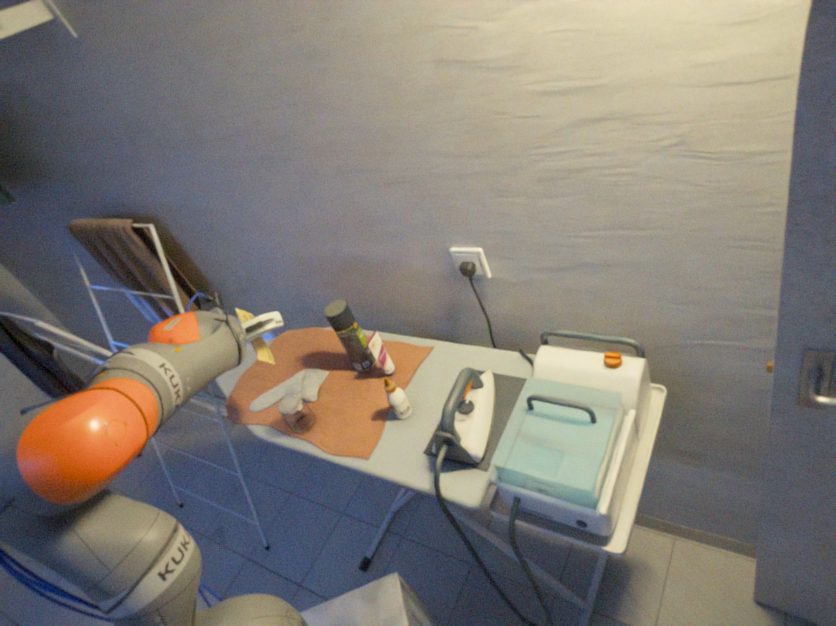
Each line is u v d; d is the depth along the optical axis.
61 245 2.517
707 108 0.836
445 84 1.017
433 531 2.088
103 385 0.751
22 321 3.305
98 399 0.707
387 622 1.187
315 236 1.546
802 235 0.775
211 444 2.861
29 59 1.584
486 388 1.257
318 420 1.424
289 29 1.093
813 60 0.630
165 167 1.653
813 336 0.882
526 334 1.418
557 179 1.048
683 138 0.886
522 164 1.061
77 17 1.360
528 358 1.317
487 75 0.966
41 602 2.488
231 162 1.486
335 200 1.395
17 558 2.741
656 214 1.004
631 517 1.029
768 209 0.901
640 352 1.087
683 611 1.627
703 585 1.658
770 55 0.751
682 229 1.001
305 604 2.050
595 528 0.992
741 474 1.412
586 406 0.989
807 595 1.431
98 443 0.672
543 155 1.026
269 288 1.887
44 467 0.648
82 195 2.050
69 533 0.715
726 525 1.608
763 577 1.471
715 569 1.678
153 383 0.846
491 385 1.275
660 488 1.633
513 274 1.284
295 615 0.886
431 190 1.218
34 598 2.519
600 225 1.077
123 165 1.759
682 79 0.824
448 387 1.354
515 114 0.994
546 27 0.863
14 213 2.509
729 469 1.421
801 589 1.424
